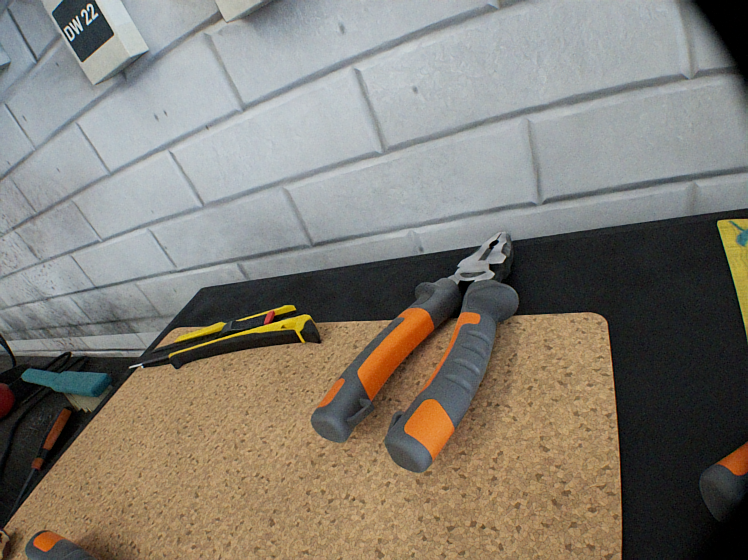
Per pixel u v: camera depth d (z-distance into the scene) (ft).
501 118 0.933
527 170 0.989
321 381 0.799
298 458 0.669
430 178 1.096
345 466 0.620
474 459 0.544
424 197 1.138
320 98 1.056
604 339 0.606
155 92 1.213
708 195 0.853
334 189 1.224
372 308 0.945
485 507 0.486
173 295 1.917
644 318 0.613
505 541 0.443
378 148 1.092
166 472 0.764
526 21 0.784
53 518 0.773
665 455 0.444
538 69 0.836
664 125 0.805
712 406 0.457
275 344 0.953
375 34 0.908
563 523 0.431
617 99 0.812
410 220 1.202
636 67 0.758
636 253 0.733
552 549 0.414
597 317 0.645
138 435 0.896
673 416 0.475
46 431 1.852
